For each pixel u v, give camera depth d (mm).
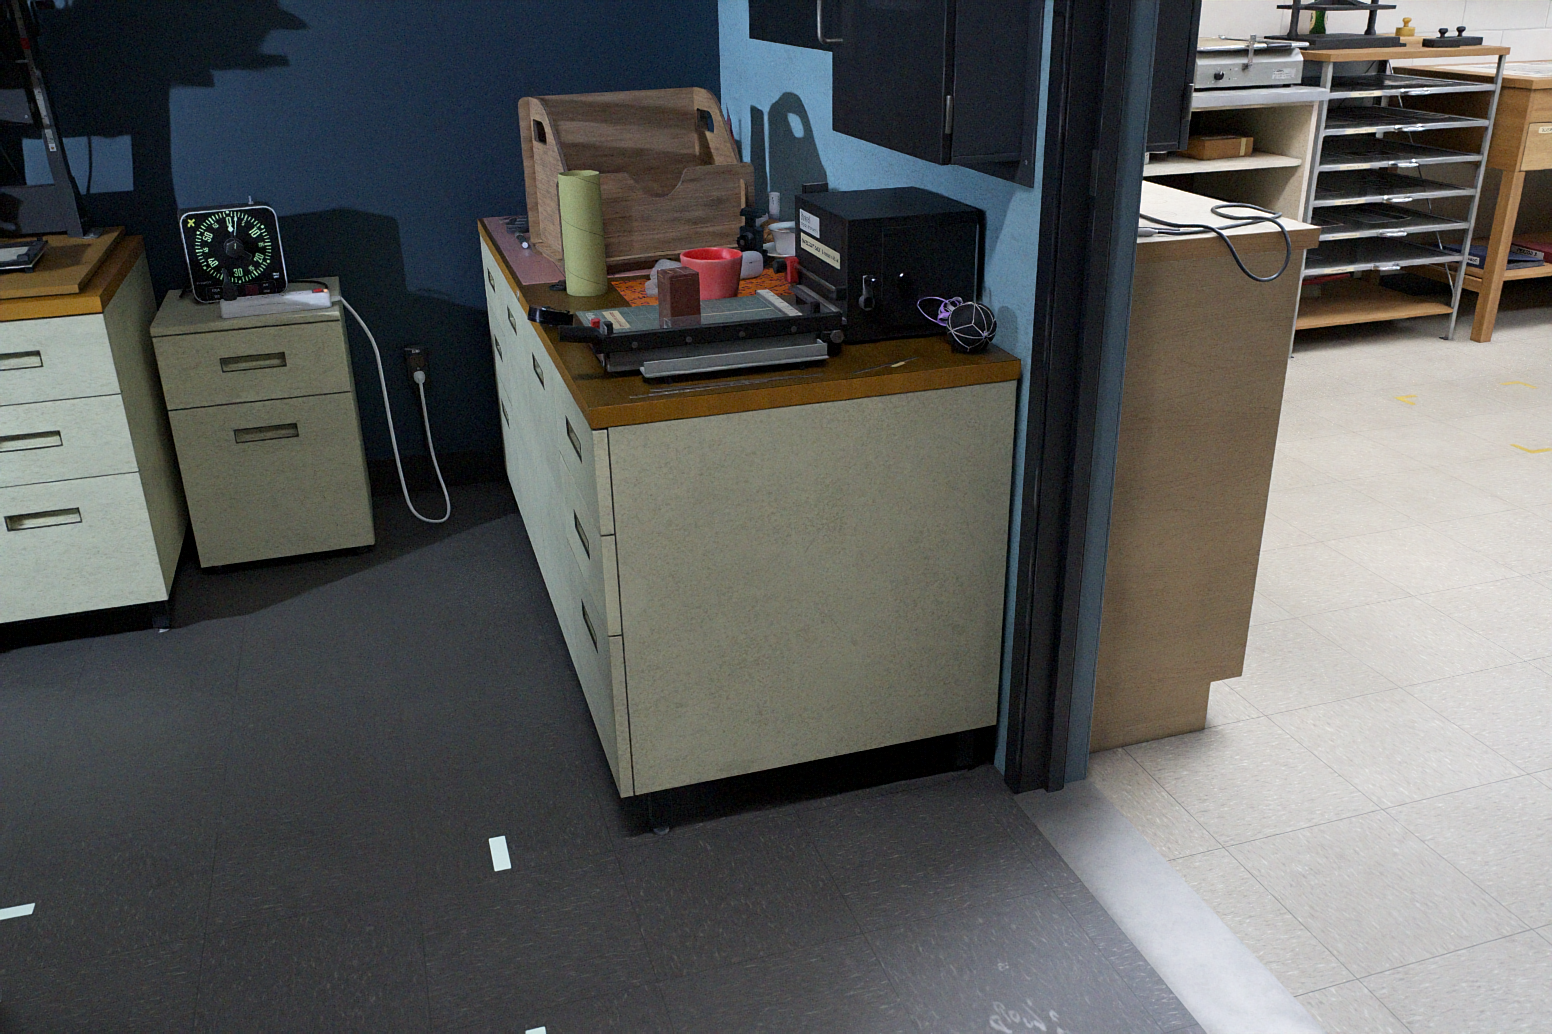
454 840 2085
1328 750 2278
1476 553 3010
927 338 2048
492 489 3482
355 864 2033
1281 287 2028
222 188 3057
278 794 2209
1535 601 2784
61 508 2544
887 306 2004
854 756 2287
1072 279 1830
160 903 1954
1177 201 2236
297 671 2596
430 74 3101
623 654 1929
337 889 1978
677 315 1967
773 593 1957
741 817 2129
